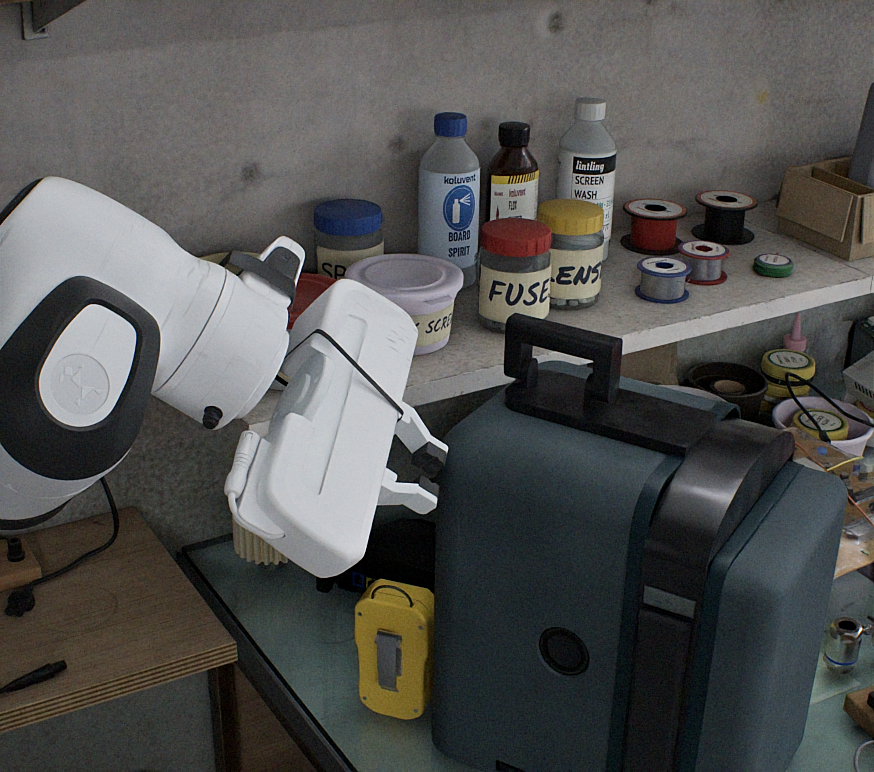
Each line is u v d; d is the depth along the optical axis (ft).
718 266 4.599
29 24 3.663
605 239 4.707
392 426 2.851
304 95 4.217
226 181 4.189
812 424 5.152
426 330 3.970
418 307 3.914
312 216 4.399
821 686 4.033
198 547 4.638
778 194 5.109
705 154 5.201
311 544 2.610
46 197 2.475
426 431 2.945
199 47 3.973
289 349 2.919
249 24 4.028
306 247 4.431
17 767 4.595
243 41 4.040
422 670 3.714
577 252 4.258
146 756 4.879
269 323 2.650
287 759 5.181
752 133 5.291
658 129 5.028
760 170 5.391
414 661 3.708
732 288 4.566
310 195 4.365
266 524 2.589
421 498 2.861
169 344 2.558
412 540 4.502
